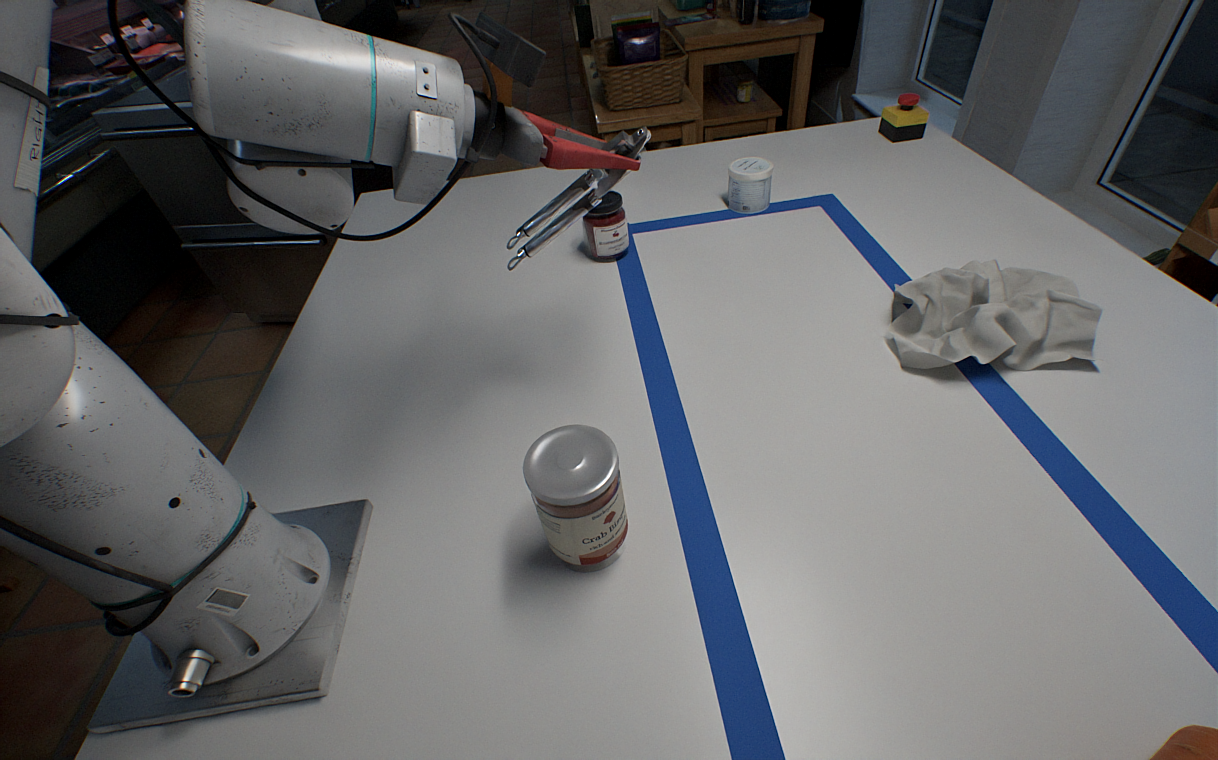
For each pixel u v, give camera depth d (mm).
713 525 568
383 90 438
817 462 612
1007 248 870
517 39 443
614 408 701
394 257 1041
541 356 790
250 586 473
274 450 706
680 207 1074
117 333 2313
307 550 545
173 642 459
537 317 859
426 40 5944
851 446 623
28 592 1445
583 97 3996
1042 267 826
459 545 580
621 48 1823
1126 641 454
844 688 449
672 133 1903
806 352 742
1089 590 486
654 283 895
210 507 432
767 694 451
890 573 514
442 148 455
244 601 471
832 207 1016
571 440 499
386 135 456
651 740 436
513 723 454
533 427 691
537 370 769
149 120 1641
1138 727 412
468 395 745
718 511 579
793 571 524
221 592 452
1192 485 548
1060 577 496
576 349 793
